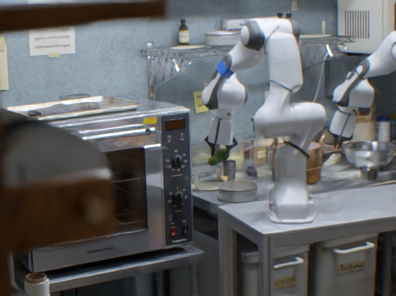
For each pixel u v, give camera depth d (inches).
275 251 126.75
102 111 120.13
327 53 156.91
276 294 128.70
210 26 148.96
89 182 25.03
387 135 159.51
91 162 27.91
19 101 139.32
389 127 159.47
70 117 118.64
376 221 108.26
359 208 113.31
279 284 128.41
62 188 24.76
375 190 122.04
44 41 138.69
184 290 146.06
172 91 148.80
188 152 122.10
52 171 27.48
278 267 125.35
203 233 135.94
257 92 155.02
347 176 135.67
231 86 126.58
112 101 130.53
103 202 25.32
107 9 24.17
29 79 139.18
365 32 147.91
